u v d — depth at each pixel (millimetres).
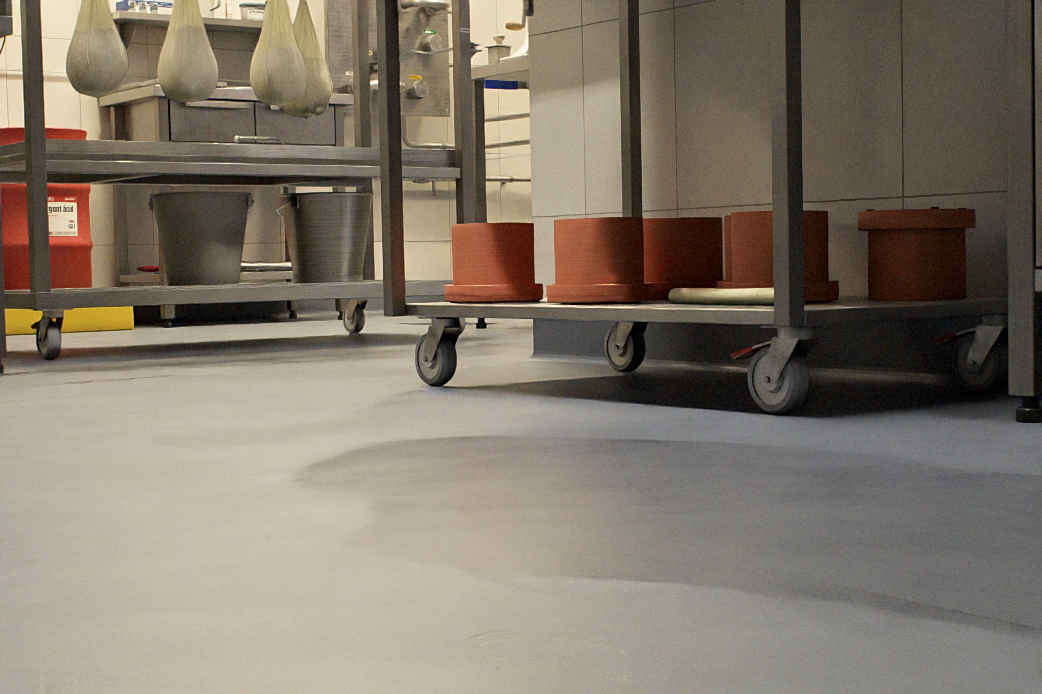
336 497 1635
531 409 2553
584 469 1812
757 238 2578
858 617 1047
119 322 6161
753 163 3223
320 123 6723
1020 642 971
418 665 946
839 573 1192
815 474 1730
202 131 6415
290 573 1237
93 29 4395
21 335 5908
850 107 3023
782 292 2273
